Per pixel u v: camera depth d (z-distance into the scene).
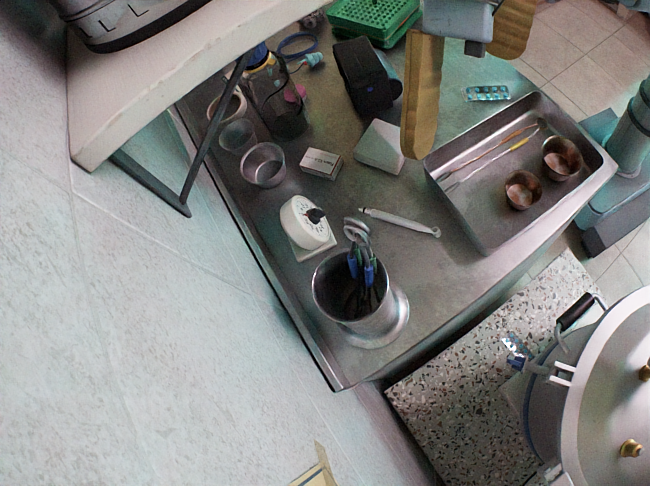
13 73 0.169
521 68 1.548
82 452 0.090
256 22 0.195
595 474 0.290
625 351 0.333
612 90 1.354
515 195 0.508
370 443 0.427
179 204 0.345
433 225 0.536
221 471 0.150
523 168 0.522
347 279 0.464
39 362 0.098
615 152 0.979
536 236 0.482
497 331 0.767
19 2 0.209
